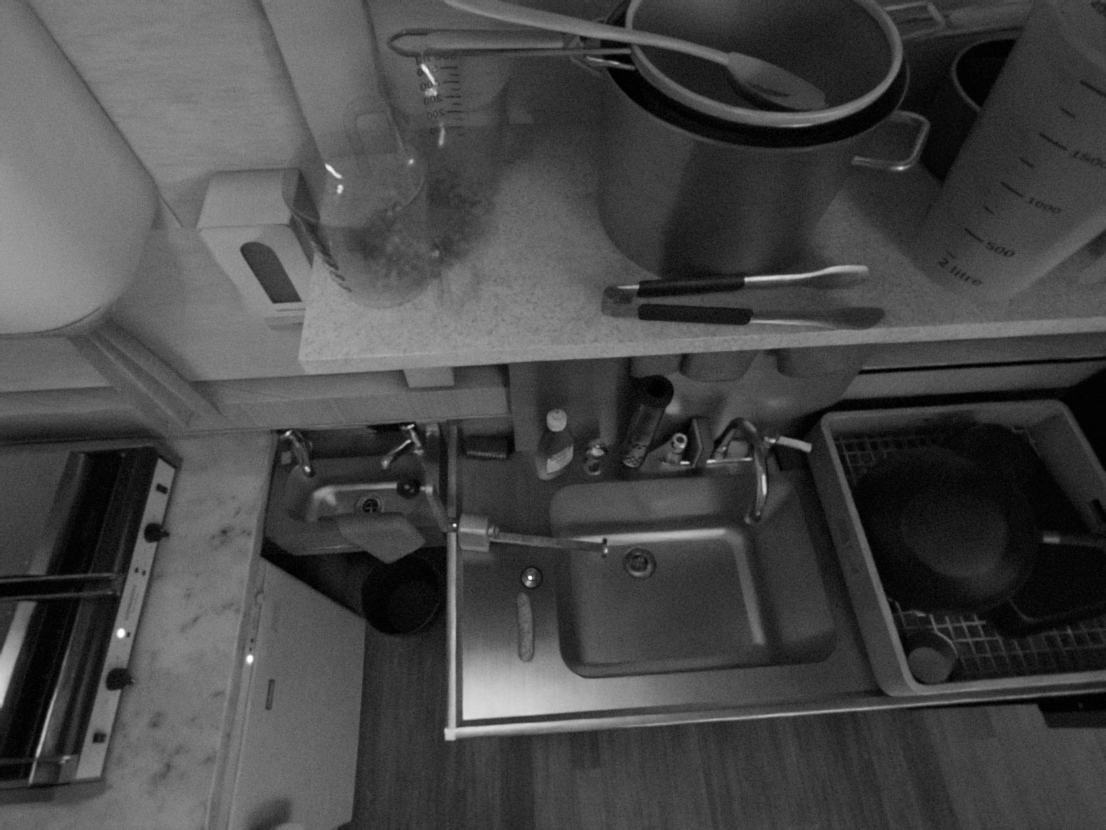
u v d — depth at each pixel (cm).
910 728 174.8
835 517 108.4
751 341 50.9
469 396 106.1
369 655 185.0
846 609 105.5
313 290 52.7
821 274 50.4
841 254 54.6
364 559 199.5
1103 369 111.1
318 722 139.8
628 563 139.2
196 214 71.9
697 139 38.9
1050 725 125.6
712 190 42.3
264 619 115.2
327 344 49.9
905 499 100.0
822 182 42.5
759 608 133.4
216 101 59.4
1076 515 105.9
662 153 41.9
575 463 119.3
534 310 51.5
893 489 102.1
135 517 92.9
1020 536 94.8
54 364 97.4
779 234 46.6
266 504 117.4
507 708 98.1
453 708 97.5
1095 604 98.5
